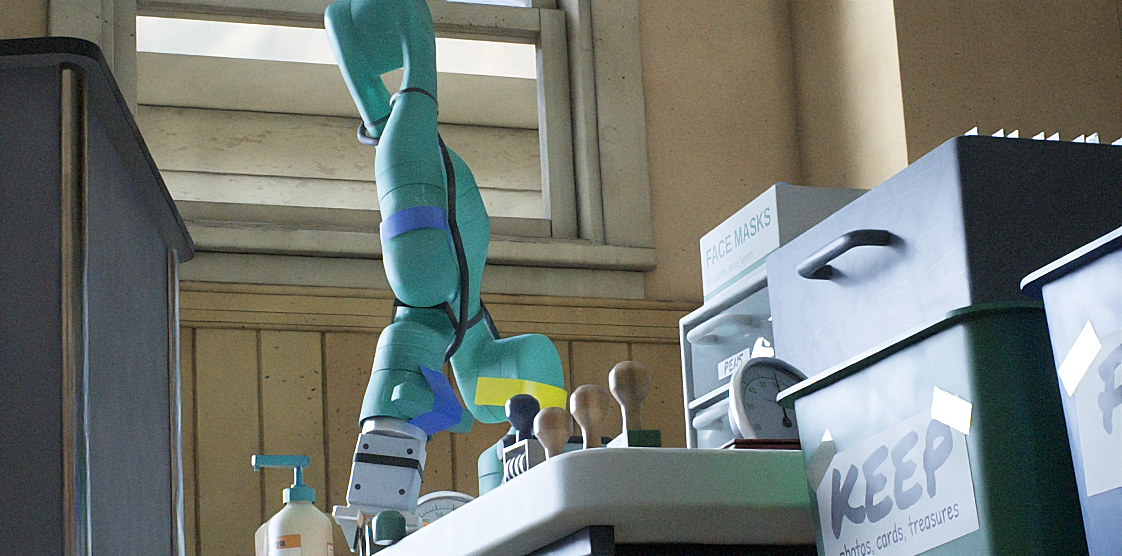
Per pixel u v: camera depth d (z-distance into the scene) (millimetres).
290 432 3805
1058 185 2072
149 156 1569
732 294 2533
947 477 1610
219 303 3809
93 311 1425
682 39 4216
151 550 1600
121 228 1544
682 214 4137
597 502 1833
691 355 2634
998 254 2039
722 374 2554
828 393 1754
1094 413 1467
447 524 2073
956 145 2057
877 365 1691
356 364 3868
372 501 2560
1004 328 1579
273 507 3768
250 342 3817
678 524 1914
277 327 3833
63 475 1327
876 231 2156
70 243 1358
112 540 1449
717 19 4249
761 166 4210
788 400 1802
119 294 1524
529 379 2886
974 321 1586
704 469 1861
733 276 2586
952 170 2059
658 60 4191
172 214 1671
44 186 1370
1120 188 2092
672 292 4097
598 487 1835
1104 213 2081
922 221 2105
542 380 2899
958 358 1597
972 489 1583
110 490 1452
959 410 1596
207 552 3716
